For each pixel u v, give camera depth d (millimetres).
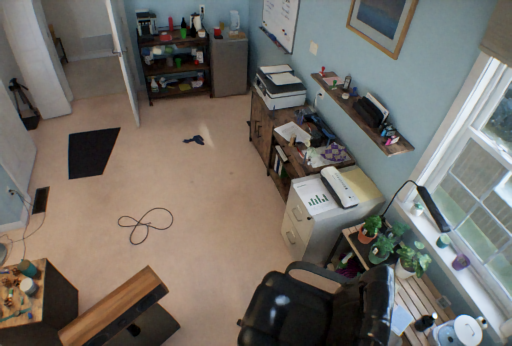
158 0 3368
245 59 3800
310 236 1989
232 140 3467
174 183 2915
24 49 2835
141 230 2502
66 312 1716
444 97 1441
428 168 1652
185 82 4072
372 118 1830
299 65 2861
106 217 2561
